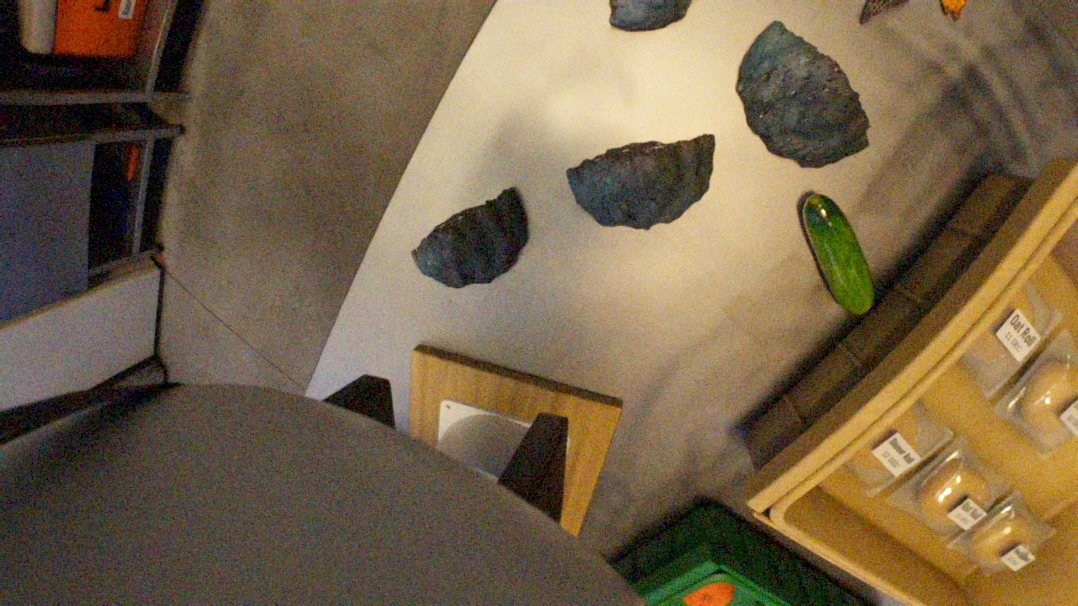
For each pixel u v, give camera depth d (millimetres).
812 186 268
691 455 368
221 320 1656
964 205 232
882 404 215
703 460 367
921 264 249
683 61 259
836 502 328
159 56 1070
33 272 970
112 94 994
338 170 1275
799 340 308
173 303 1706
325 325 1518
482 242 300
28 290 977
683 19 249
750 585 301
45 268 1010
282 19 1128
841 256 252
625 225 298
